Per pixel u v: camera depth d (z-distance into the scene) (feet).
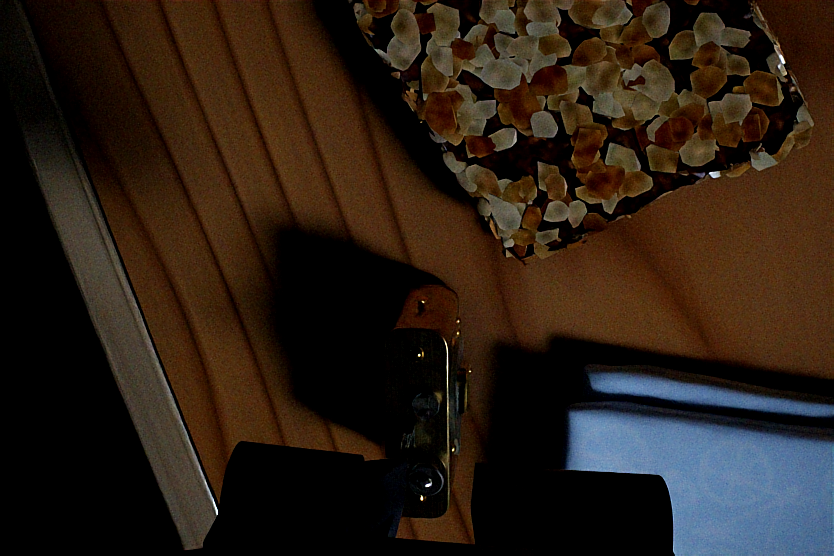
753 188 1.002
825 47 0.953
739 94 0.908
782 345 1.042
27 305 3.883
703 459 1.030
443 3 0.936
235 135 1.080
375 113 1.047
